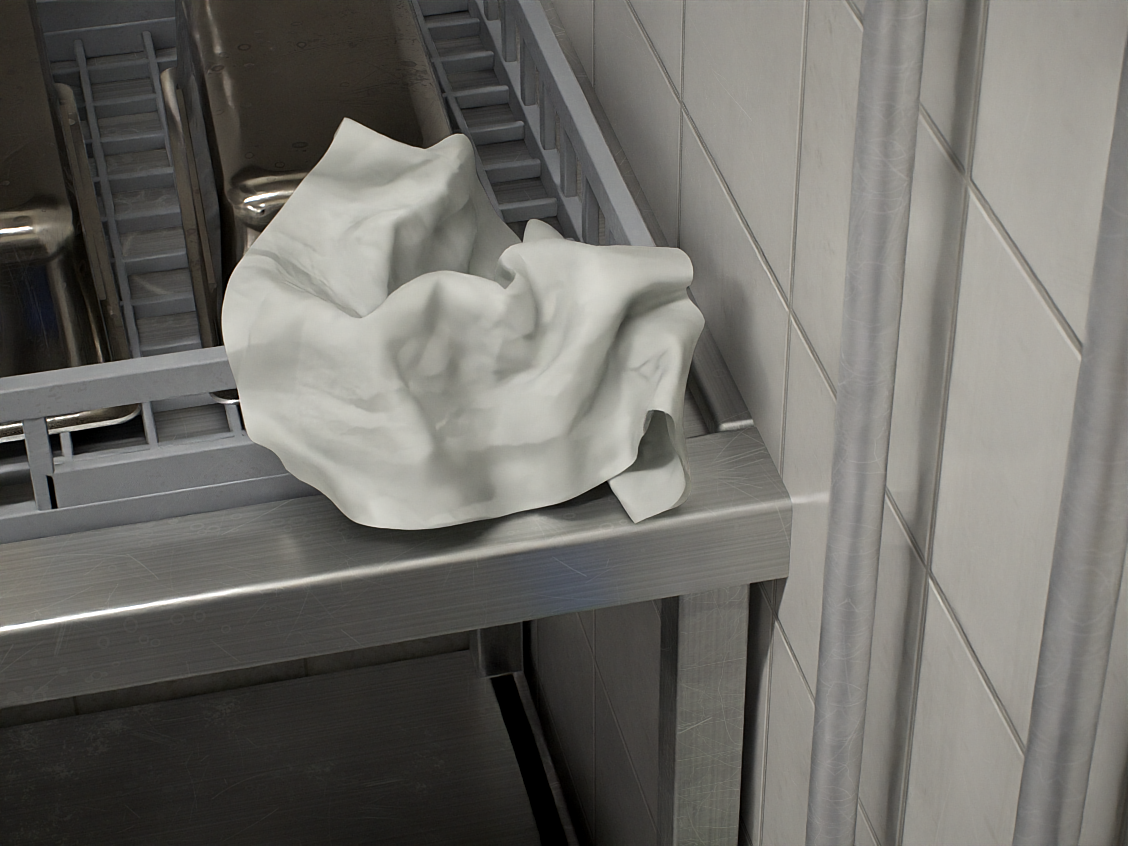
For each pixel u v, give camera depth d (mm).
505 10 1657
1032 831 926
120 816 2126
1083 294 922
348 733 2198
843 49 1149
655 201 1547
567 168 1543
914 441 1134
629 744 1887
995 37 968
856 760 1194
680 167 1474
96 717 2215
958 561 1101
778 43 1246
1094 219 902
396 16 1499
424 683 2244
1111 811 971
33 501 1339
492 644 2229
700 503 1346
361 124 1406
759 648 1463
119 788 2150
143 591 1297
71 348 1378
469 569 1322
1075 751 898
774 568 1371
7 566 1312
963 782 1139
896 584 1192
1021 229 971
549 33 1552
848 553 1114
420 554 1317
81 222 1380
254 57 1462
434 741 2190
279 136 1397
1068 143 915
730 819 1527
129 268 1524
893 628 1207
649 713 1798
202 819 2123
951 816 1164
